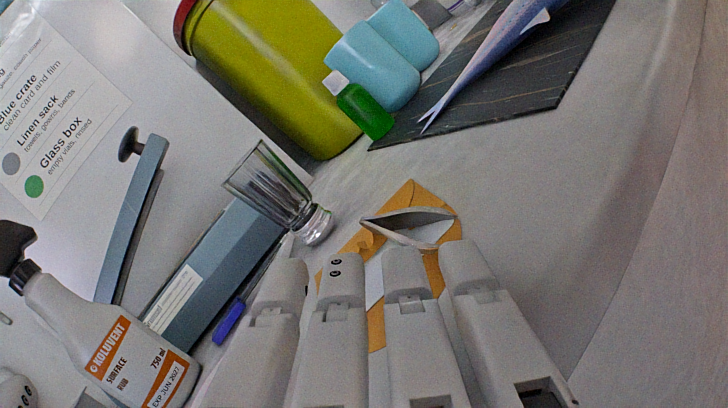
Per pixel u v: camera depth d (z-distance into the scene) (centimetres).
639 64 15.8
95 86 41.6
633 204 13.9
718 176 25.4
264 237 42.7
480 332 8.5
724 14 28.4
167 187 46.6
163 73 45.4
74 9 39.2
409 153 32.0
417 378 7.3
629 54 17.0
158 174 40.7
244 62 46.0
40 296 25.9
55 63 38.9
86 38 40.5
